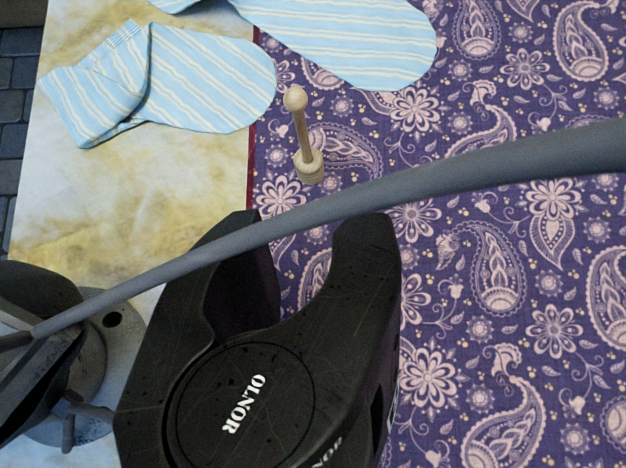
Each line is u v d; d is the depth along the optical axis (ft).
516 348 0.887
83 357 0.801
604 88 0.994
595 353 0.874
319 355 0.379
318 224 0.284
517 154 0.168
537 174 0.164
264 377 0.369
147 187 1.031
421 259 0.941
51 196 1.045
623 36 1.018
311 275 0.951
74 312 0.477
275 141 1.027
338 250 0.492
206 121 1.048
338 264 0.469
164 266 0.395
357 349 0.378
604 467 0.829
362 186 0.249
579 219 0.934
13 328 0.553
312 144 1.018
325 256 0.958
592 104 0.988
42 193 1.048
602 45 1.017
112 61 1.056
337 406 0.341
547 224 0.937
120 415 0.360
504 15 1.054
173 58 1.085
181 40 1.102
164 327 0.427
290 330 0.403
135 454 0.333
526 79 1.013
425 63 1.029
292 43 1.073
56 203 1.040
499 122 0.995
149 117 1.048
